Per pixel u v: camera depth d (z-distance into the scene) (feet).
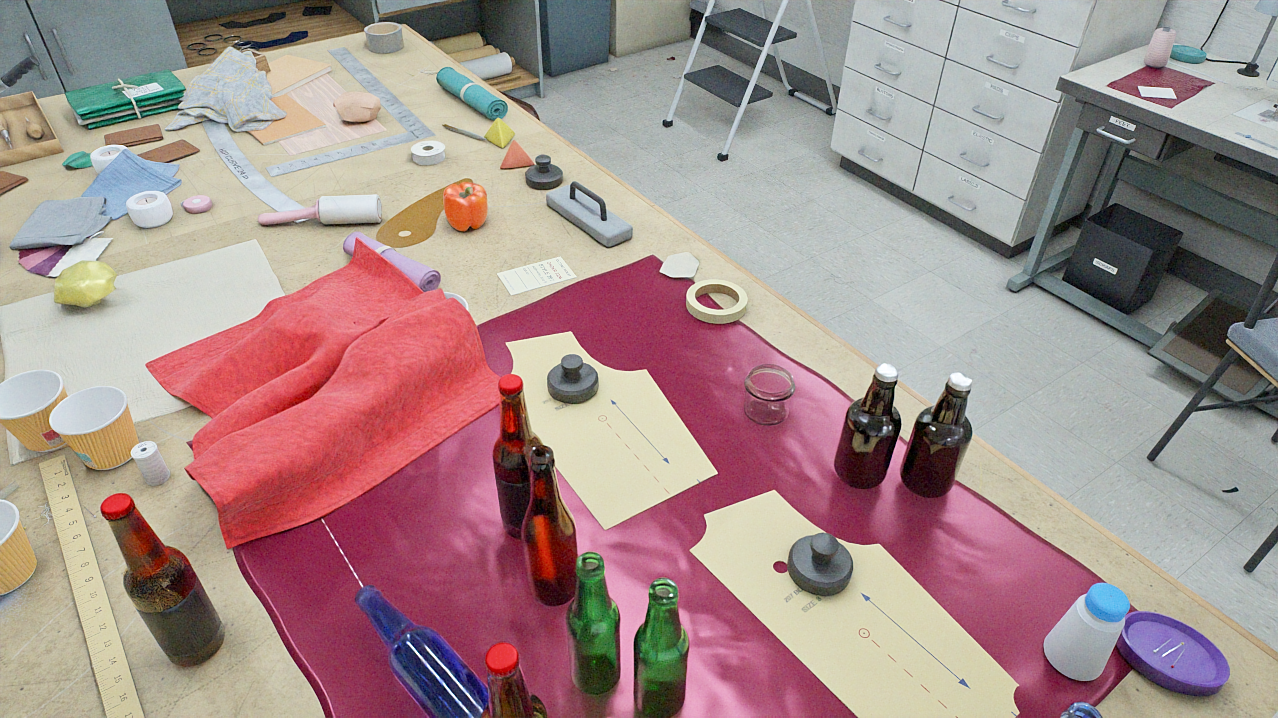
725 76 12.570
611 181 5.712
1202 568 6.956
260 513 3.439
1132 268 9.162
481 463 3.775
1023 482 3.724
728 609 3.225
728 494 3.654
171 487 3.655
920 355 8.969
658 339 4.445
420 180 5.697
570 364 4.014
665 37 15.478
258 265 4.919
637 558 3.398
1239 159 7.288
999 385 8.623
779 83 14.311
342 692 2.958
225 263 4.934
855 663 3.055
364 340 3.901
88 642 3.077
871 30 10.541
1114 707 2.947
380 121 6.368
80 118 6.177
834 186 11.678
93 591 3.240
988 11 9.181
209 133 6.177
